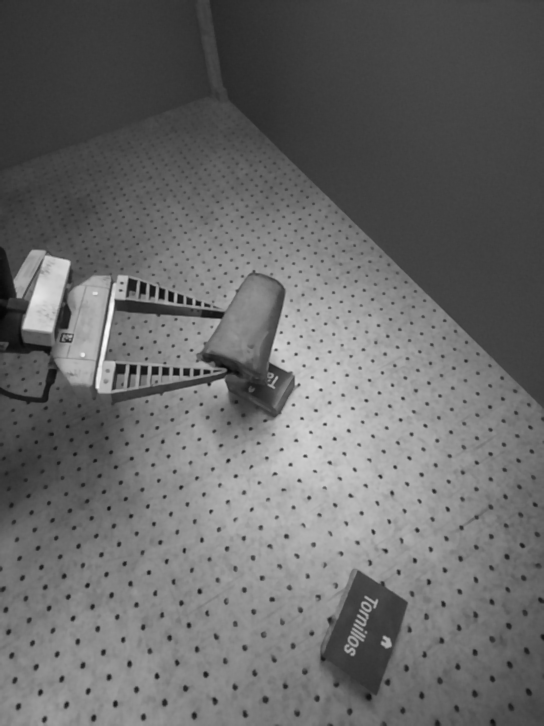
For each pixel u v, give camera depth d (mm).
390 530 458
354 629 380
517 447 497
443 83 430
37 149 928
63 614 439
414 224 583
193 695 393
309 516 473
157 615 432
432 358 573
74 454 541
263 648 409
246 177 835
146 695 396
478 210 467
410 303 628
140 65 901
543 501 462
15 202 852
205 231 756
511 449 496
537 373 501
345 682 390
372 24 481
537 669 384
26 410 580
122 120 973
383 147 566
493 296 508
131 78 912
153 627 426
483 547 442
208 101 1018
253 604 430
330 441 519
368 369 571
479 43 375
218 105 1007
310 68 636
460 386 546
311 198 783
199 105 1011
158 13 844
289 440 524
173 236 755
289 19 626
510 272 466
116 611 437
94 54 843
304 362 586
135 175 870
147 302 427
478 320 554
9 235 795
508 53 356
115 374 384
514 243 443
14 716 396
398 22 446
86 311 392
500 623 405
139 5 818
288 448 519
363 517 468
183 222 774
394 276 660
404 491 479
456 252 531
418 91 465
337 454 510
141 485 508
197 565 454
